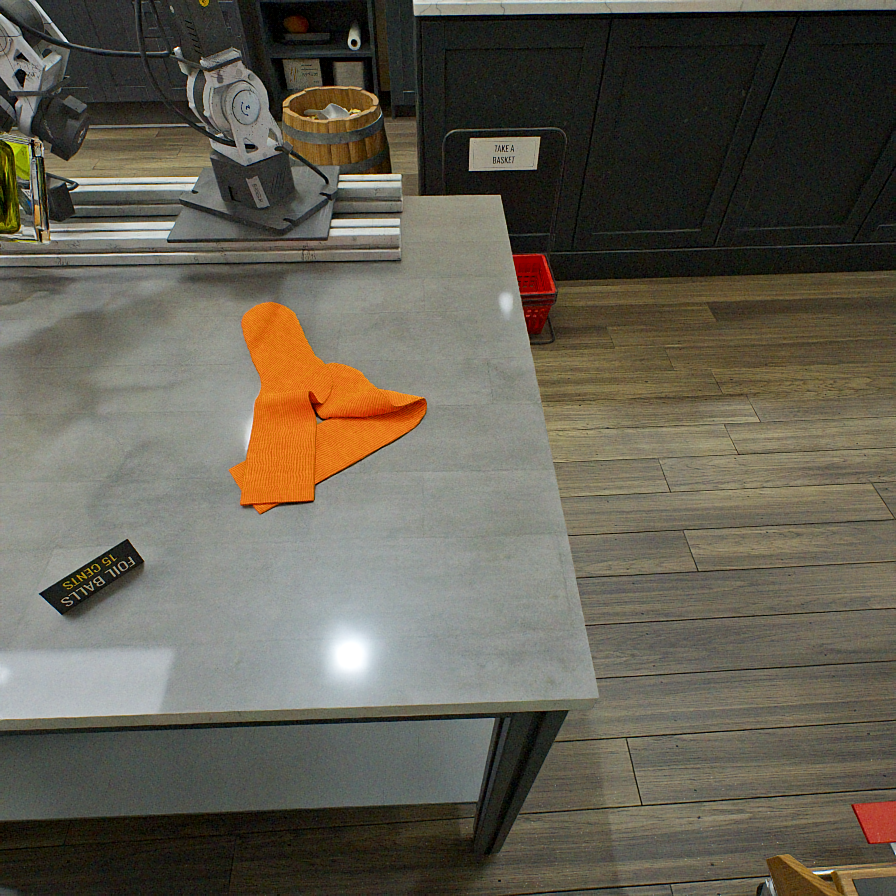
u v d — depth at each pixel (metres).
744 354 2.093
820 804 1.192
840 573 1.531
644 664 1.375
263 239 0.768
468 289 0.773
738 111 1.953
